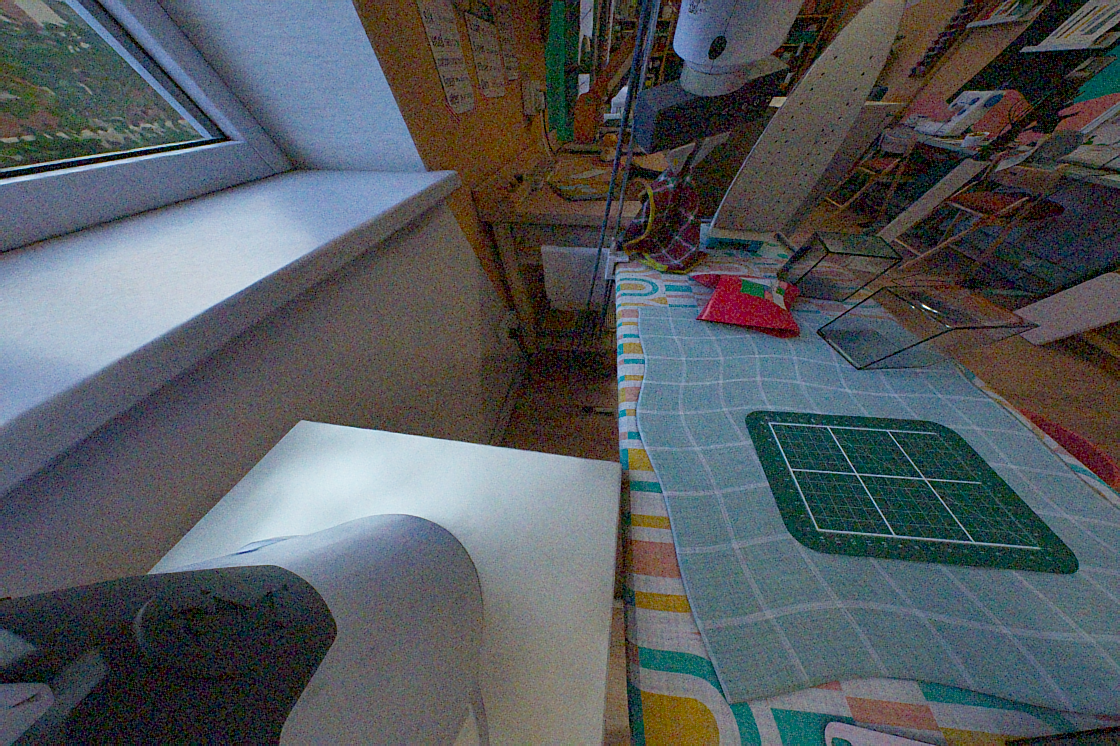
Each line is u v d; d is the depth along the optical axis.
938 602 0.151
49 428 0.137
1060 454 0.212
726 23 0.182
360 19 0.309
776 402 0.244
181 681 0.050
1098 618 0.147
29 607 0.053
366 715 0.076
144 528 0.201
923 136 2.211
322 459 0.195
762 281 0.306
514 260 0.779
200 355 0.187
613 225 0.641
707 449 0.213
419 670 0.096
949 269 2.051
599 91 0.979
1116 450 1.063
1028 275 1.869
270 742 0.054
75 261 0.238
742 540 0.171
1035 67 1.971
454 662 0.112
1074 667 0.134
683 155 0.294
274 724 0.056
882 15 0.256
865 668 0.134
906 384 0.257
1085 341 1.411
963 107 2.134
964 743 0.120
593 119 1.033
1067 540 0.171
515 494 0.179
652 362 0.277
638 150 1.055
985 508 0.182
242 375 0.245
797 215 1.342
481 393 0.832
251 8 0.310
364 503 0.175
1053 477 0.198
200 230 0.285
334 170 0.464
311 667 0.068
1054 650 0.139
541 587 0.146
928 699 0.129
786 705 0.127
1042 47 1.878
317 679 0.070
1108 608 0.150
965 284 1.860
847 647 0.139
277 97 0.383
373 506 0.174
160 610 0.058
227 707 0.052
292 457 0.196
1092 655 0.137
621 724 0.615
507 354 1.045
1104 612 0.149
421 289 0.479
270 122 0.412
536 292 1.397
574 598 0.143
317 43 0.330
